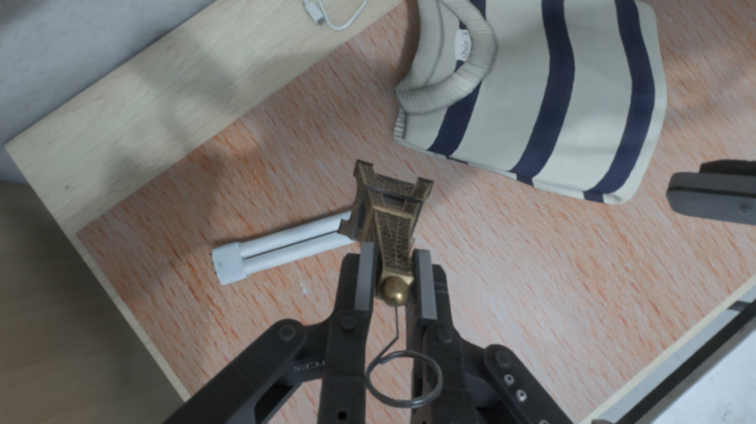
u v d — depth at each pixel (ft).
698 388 1.477
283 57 1.534
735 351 1.494
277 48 1.537
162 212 1.462
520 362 0.388
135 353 1.658
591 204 1.516
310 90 1.519
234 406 0.314
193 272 1.448
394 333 1.452
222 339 1.431
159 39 1.527
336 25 1.552
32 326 1.316
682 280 1.502
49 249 1.620
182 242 1.455
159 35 1.532
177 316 1.433
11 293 1.329
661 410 1.476
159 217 1.461
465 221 1.495
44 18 1.192
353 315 0.404
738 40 1.592
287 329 0.373
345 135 1.508
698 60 1.579
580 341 1.470
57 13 1.205
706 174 0.367
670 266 1.505
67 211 1.459
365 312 0.418
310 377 0.399
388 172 1.502
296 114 1.509
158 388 1.640
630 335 1.478
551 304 1.478
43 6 1.161
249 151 1.492
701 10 1.598
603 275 1.494
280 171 1.489
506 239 1.494
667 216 1.521
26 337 1.271
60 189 1.465
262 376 0.338
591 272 1.493
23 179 1.723
